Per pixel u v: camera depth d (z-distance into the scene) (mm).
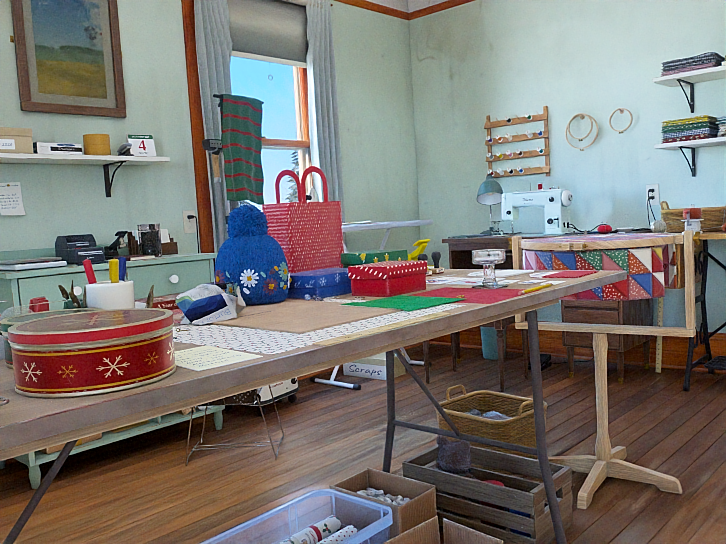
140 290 2770
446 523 1579
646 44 3651
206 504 2261
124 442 2975
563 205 3755
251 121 3330
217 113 3465
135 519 2175
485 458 2147
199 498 2314
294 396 3448
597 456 2254
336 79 4074
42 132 2897
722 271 3508
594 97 3873
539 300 1433
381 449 2695
